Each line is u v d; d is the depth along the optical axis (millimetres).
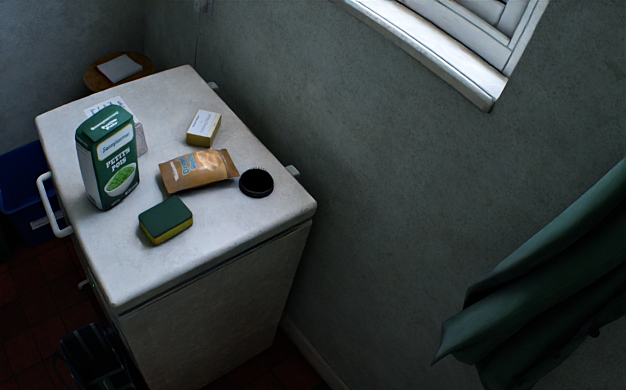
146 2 1539
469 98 667
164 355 997
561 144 591
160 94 1079
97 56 1572
